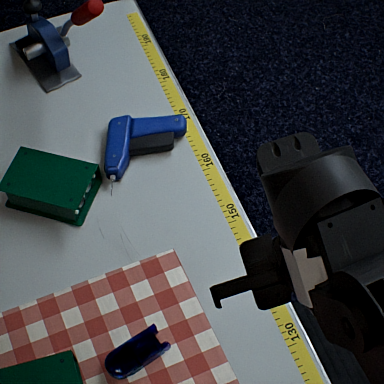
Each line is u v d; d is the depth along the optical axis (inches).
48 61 40.38
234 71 88.80
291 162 15.94
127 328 30.07
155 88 39.47
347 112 84.24
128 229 33.40
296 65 89.58
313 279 14.18
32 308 30.63
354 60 90.34
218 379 28.54
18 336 29.75
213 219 33.75
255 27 94.52
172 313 30.52
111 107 38.54
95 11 31.38
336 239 13.38
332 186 13.17
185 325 30.14
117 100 38.89
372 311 11.29
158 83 39.73
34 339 29.68
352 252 13.47
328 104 85.08
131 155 35.87
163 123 36.28
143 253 32.55
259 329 30.05
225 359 29.12
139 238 33.08
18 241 32.96
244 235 33.14
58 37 38.90
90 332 29.94
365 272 11.66
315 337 65.35
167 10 96.99
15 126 37.72
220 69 89.04
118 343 29.62
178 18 95.80
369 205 13.59
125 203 34.38
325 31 94.12
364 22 95.57
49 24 38.99
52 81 39.62
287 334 29.87
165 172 35.60
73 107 38.58
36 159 33.81
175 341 29.67
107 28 42.97
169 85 39.60
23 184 32.83
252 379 28.58
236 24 94.92
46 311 30.54
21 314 30.43
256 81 87.62
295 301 68.01
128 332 29.95
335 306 12.30
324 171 13.44
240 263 32.19
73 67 40.36
